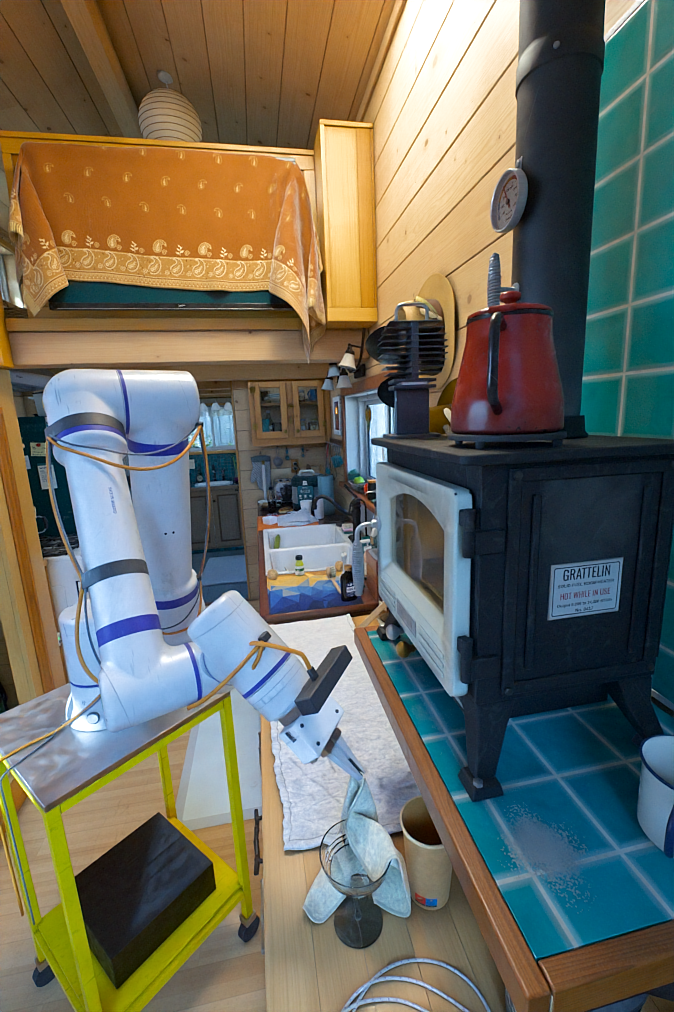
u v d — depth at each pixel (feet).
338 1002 1.857
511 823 1.563
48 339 6.409
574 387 1.985
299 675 2.217
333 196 6.277
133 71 7.104
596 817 1.572
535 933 1.229
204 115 7.750
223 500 17.537
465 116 3.717
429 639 1.898
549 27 1.723
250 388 11.023
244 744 7.274
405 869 2.321
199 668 2.384
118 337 6.577
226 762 4.139
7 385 6.734
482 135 3.486
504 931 1.236
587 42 1.701
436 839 2.354
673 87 1.821
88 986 3.193
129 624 2.324
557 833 1.519
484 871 1.402
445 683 1.774
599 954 1.173
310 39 5.679
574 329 1.927
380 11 5.068
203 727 7.712
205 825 5.862
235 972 4.284
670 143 1.855
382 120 5.803
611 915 1.264
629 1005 1.427
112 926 3.784
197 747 7.244
